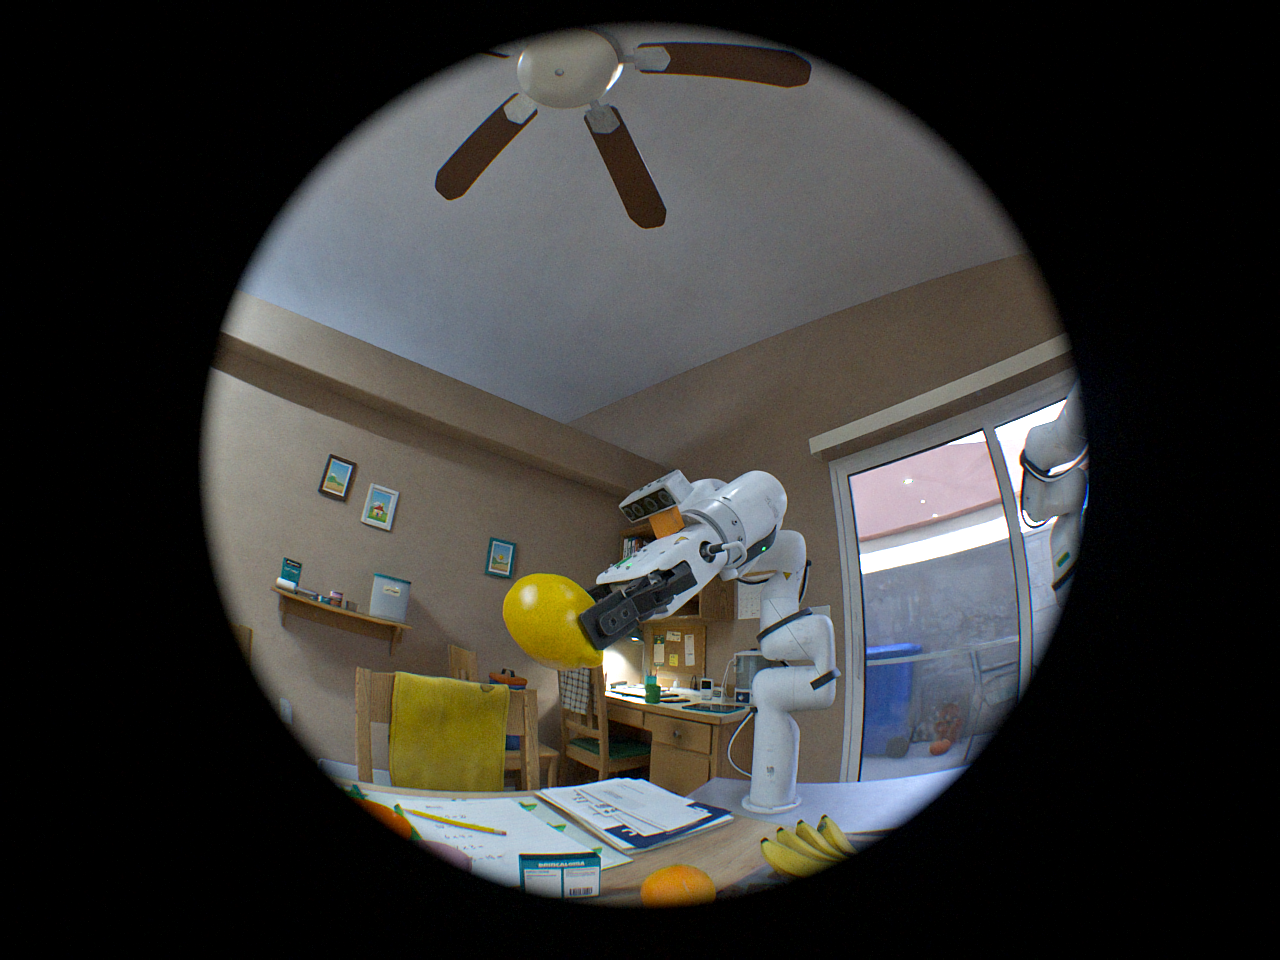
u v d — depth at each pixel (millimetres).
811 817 498
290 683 1208
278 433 1534
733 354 2962
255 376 1467
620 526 2922
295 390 1646
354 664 1498
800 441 2264
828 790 618
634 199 1153
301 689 1240
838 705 1553
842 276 2001
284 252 2062
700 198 1722
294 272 2337
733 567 391
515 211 1925
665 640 2555
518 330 3128
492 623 2086
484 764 603
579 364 3541
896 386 1854
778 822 502
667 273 2300
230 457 1293
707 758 1431
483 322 3061
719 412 2889
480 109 1252
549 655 271
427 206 1860
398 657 1671
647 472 3037
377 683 554
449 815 393
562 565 2511
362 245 2145
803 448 2233
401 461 2012
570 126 1380
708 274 2247
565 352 3375
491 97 1191
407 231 2056
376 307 2913
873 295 2065
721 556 366
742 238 1926
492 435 2278
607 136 936
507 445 2332
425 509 2034
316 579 1509
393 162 1494
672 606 317
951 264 1612
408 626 1601
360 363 1820
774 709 664
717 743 1430
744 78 725
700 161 1507
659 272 2302
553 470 2625
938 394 1527
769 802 571
